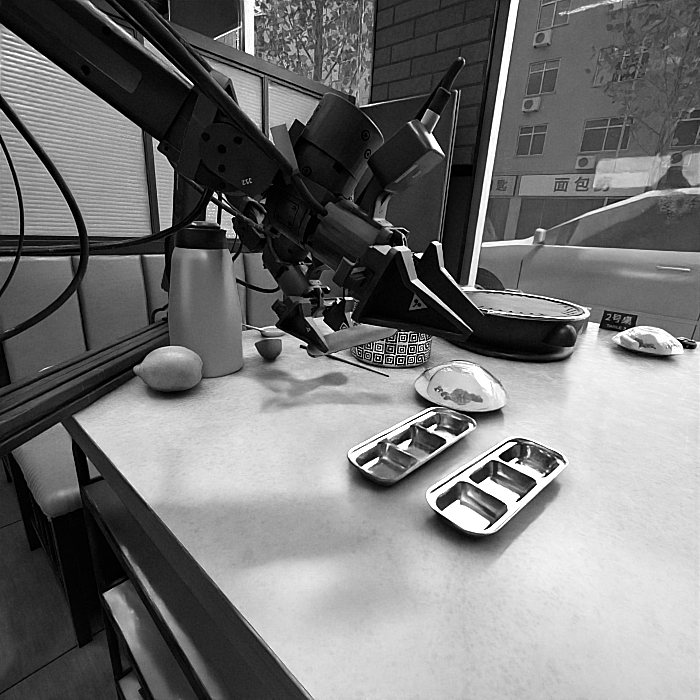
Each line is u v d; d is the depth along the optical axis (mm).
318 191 316
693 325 2859
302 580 314
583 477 472
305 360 805
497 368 830
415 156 278
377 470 460
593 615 300
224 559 328
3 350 1055
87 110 1065
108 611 721
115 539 579
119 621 709
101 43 276
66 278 1082
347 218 316
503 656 267
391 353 780
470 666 259
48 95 1000
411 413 606
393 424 569
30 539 1201
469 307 341
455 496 416
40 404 484
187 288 642
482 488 413
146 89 287
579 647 276
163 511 376
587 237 3266
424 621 287
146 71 284
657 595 320
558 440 553
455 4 1594
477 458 458
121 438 492
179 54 195
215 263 647
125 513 629
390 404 632
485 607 301
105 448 469
